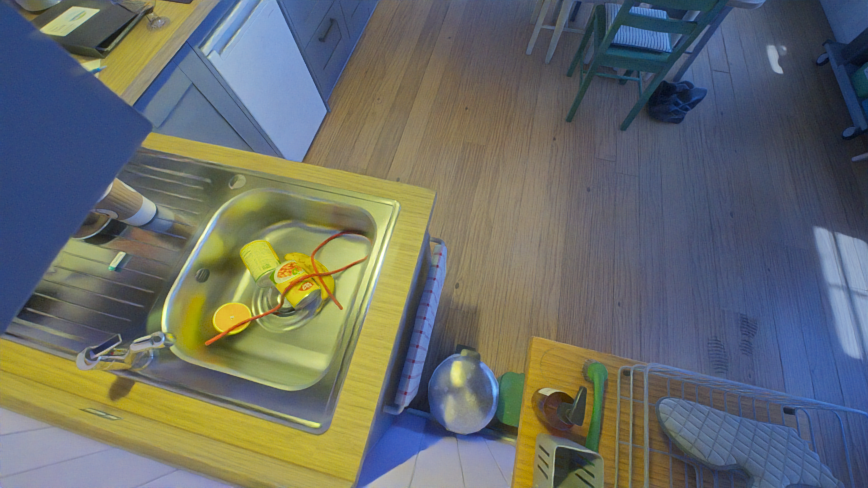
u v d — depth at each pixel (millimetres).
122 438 455
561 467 593
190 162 741
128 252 658
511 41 2243
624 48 1555
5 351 575
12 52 87
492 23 2320
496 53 2193
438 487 612
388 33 2272
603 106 2004
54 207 104
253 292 774
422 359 955
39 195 100
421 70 2123
